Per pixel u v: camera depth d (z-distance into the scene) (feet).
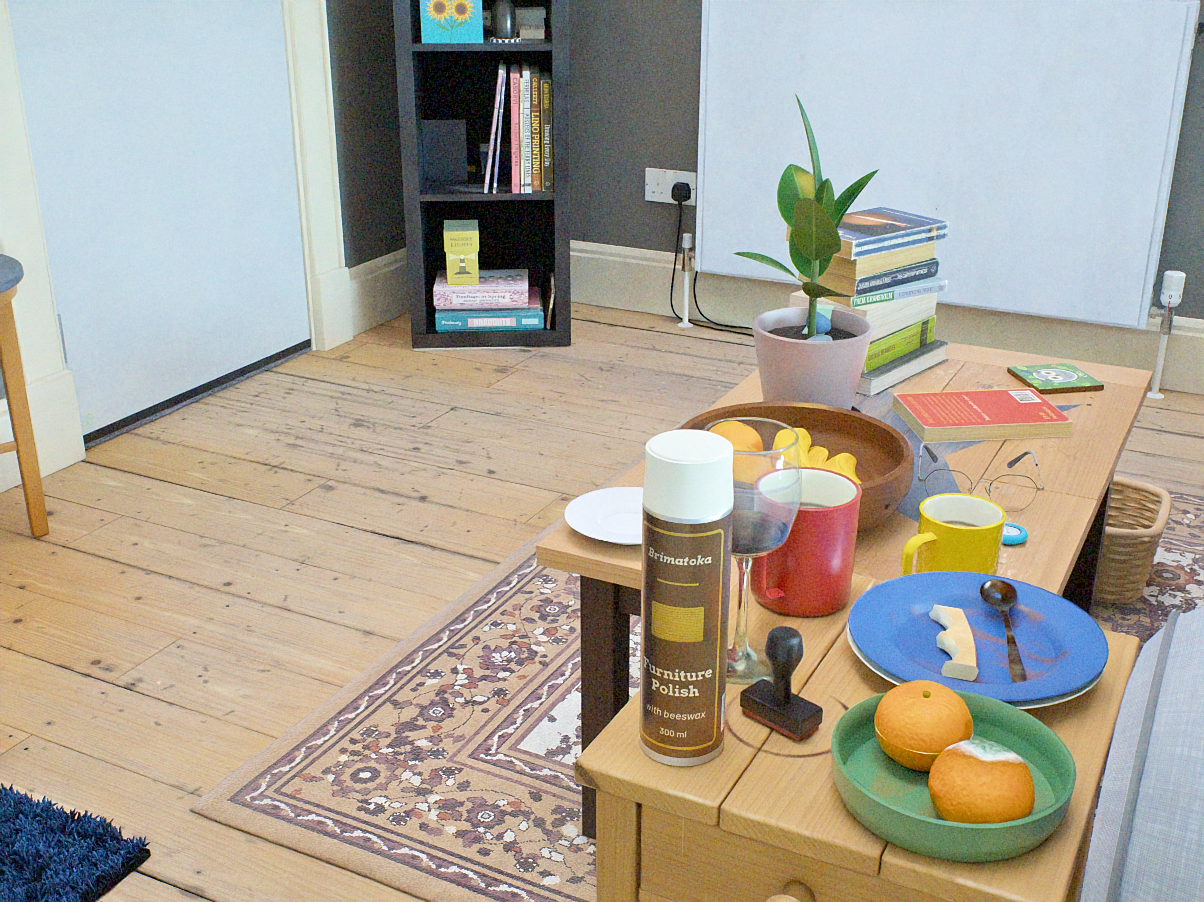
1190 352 10.216
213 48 9.641
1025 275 10.286
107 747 6.059
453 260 11.166
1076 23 9.528
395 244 11.995
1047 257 10.167
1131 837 2.405
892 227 6.335
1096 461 5.571
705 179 11.209
